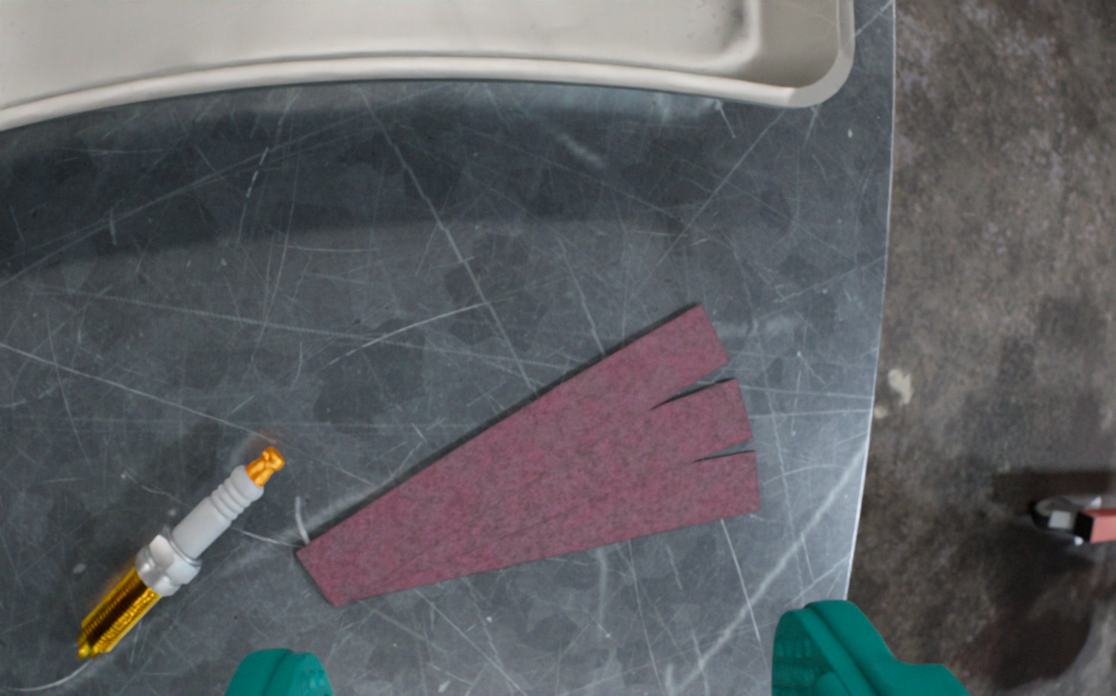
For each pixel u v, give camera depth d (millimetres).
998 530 1552
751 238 227
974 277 1335
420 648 229
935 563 1506
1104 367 1549
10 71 135
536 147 197
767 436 250
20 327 161
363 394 202
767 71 199
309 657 114
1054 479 1580
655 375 228
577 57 190
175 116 160
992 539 1552
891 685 94
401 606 223
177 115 160
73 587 186
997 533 1553
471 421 215
